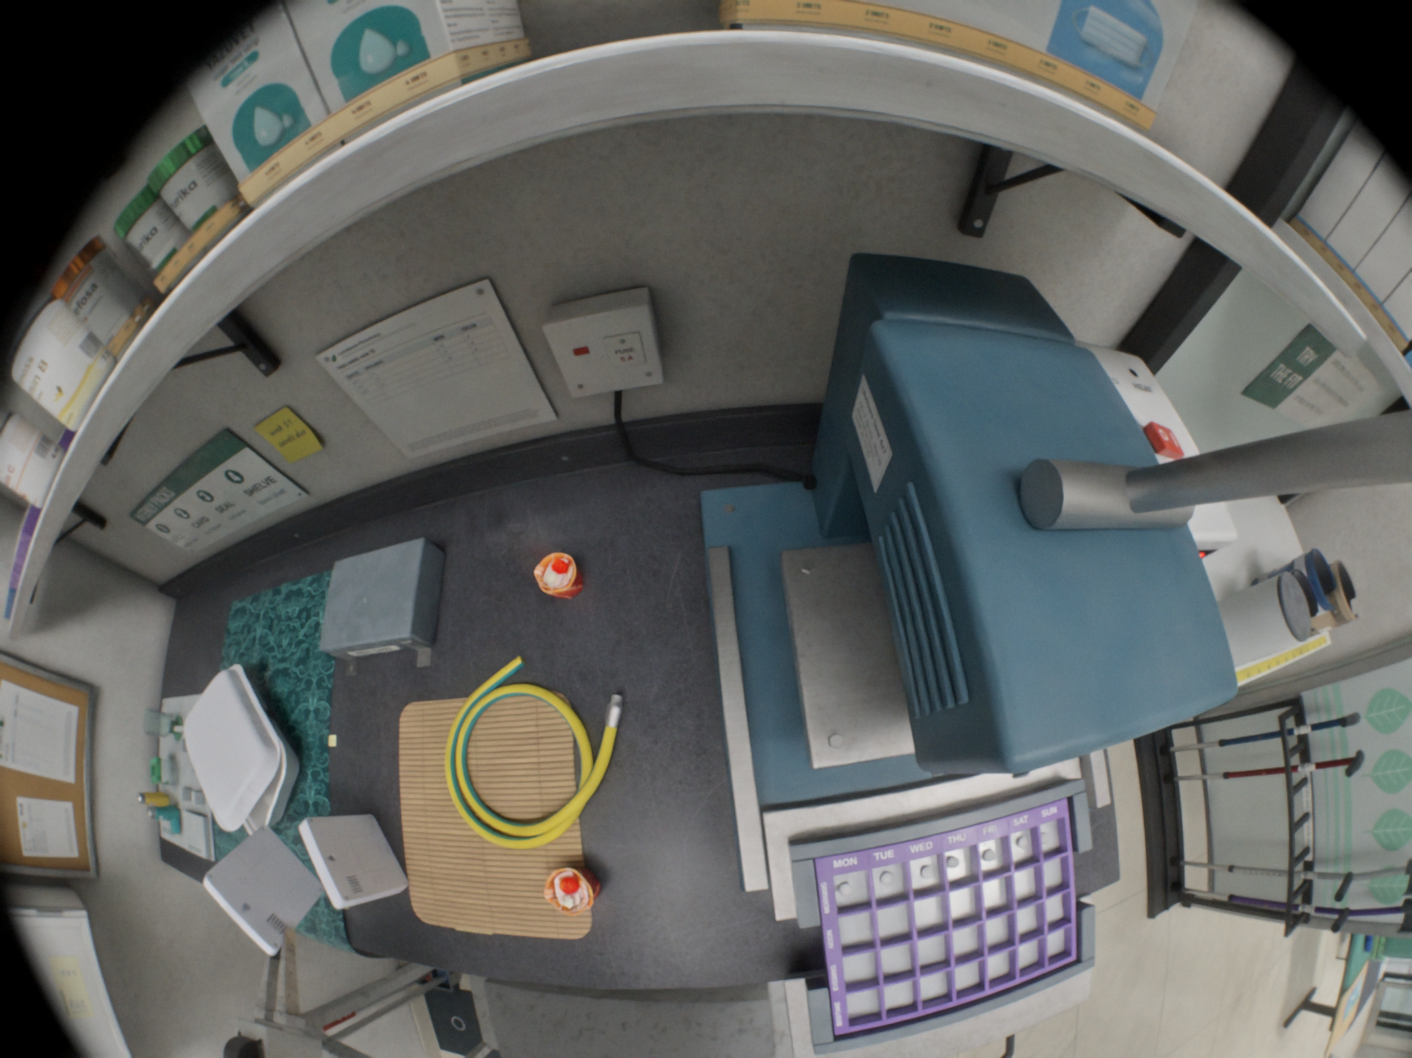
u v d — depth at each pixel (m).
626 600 0.468
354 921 0.349
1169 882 1.082
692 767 0.420
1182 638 0.146
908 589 0.204
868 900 0.338
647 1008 0.805
